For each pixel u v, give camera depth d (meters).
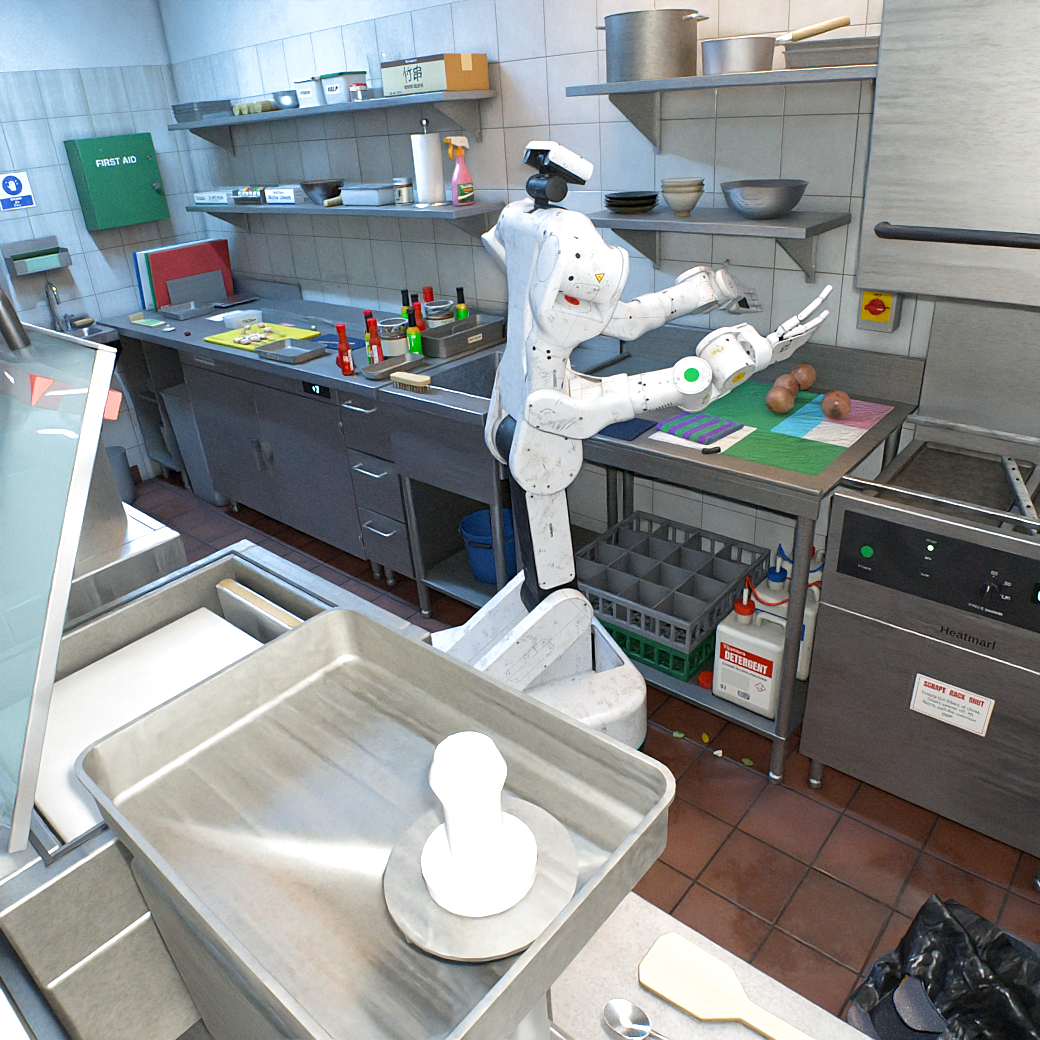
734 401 2.198
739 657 2.057
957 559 1.551
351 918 0.474
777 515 2.544
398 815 0.545
